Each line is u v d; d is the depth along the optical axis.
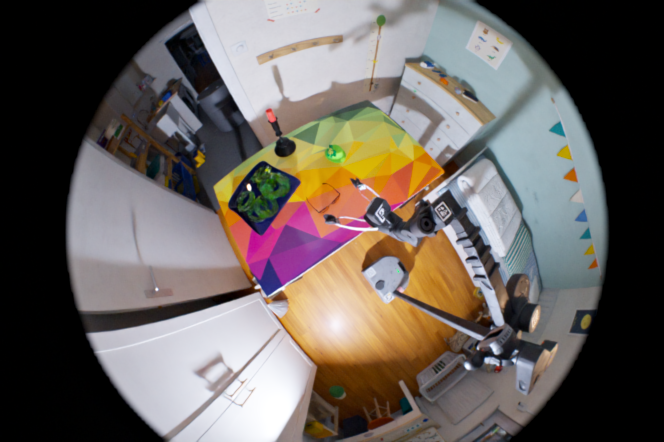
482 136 1.089
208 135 1.798
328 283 1.441
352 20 0.431
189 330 0.469
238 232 0.791
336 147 0.815
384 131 0.897
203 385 0.312
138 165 0.594
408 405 1.003
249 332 0.875
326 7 0.284
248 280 1.424
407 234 0.363
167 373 0.206
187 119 1.529
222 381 0.415
